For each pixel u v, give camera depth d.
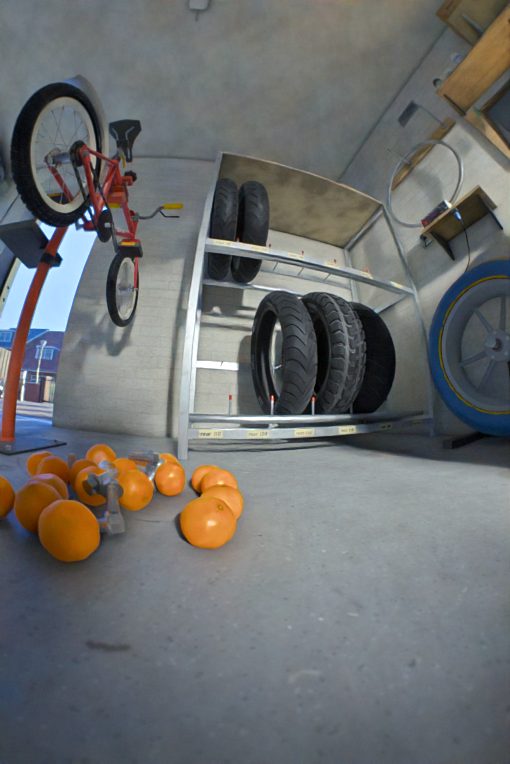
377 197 1.377
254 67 0.805
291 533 0.228
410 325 1.193
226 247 0.845
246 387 1.334
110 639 0.058
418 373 1.124
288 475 0.498
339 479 0.442
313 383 0.794
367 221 1.449
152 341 1.252
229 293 1.438
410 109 0.782
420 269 1.091
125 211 0.788
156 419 1.170
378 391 0.863
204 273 1.376
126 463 0.328
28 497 0.135
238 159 1.034
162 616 0.090
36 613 0.050
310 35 0.505
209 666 0.055
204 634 0.080
